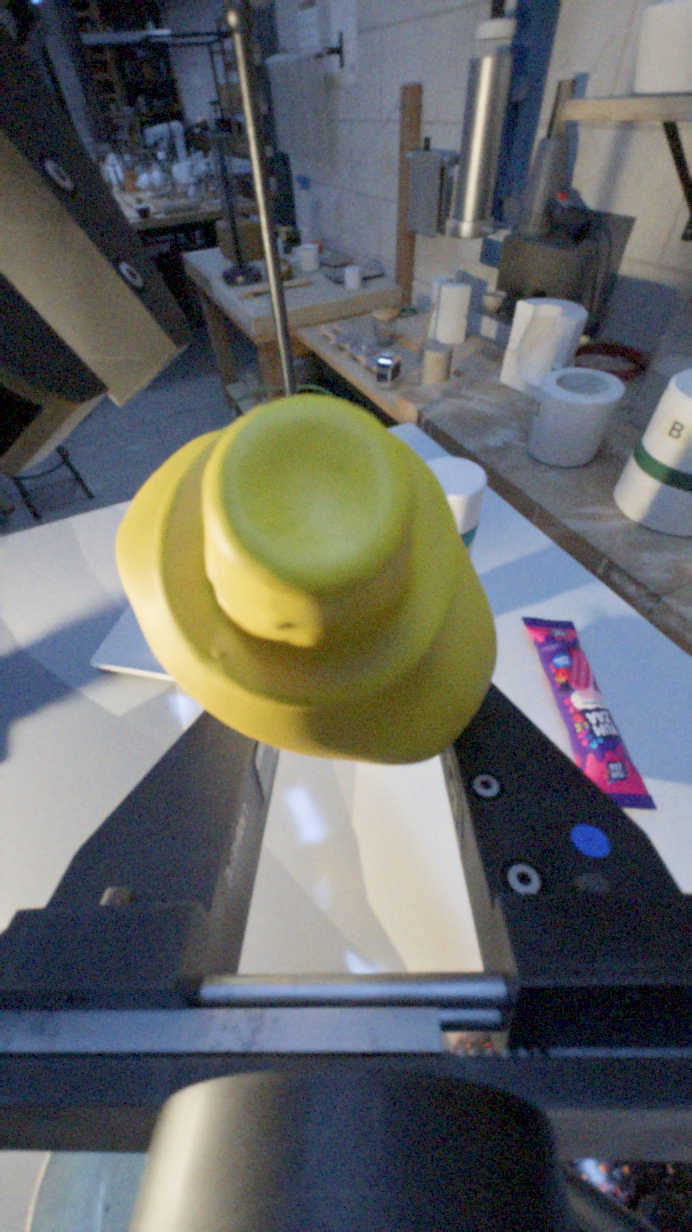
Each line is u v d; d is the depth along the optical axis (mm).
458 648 81
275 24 4047
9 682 489
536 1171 51
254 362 3305
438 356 1092
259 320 1577
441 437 865
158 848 96
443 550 58
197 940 77
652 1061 61
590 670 431
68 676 490
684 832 360
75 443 2644
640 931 69
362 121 1647
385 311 1426
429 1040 66
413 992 74
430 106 1345
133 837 99
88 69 5179
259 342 1626
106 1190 247
